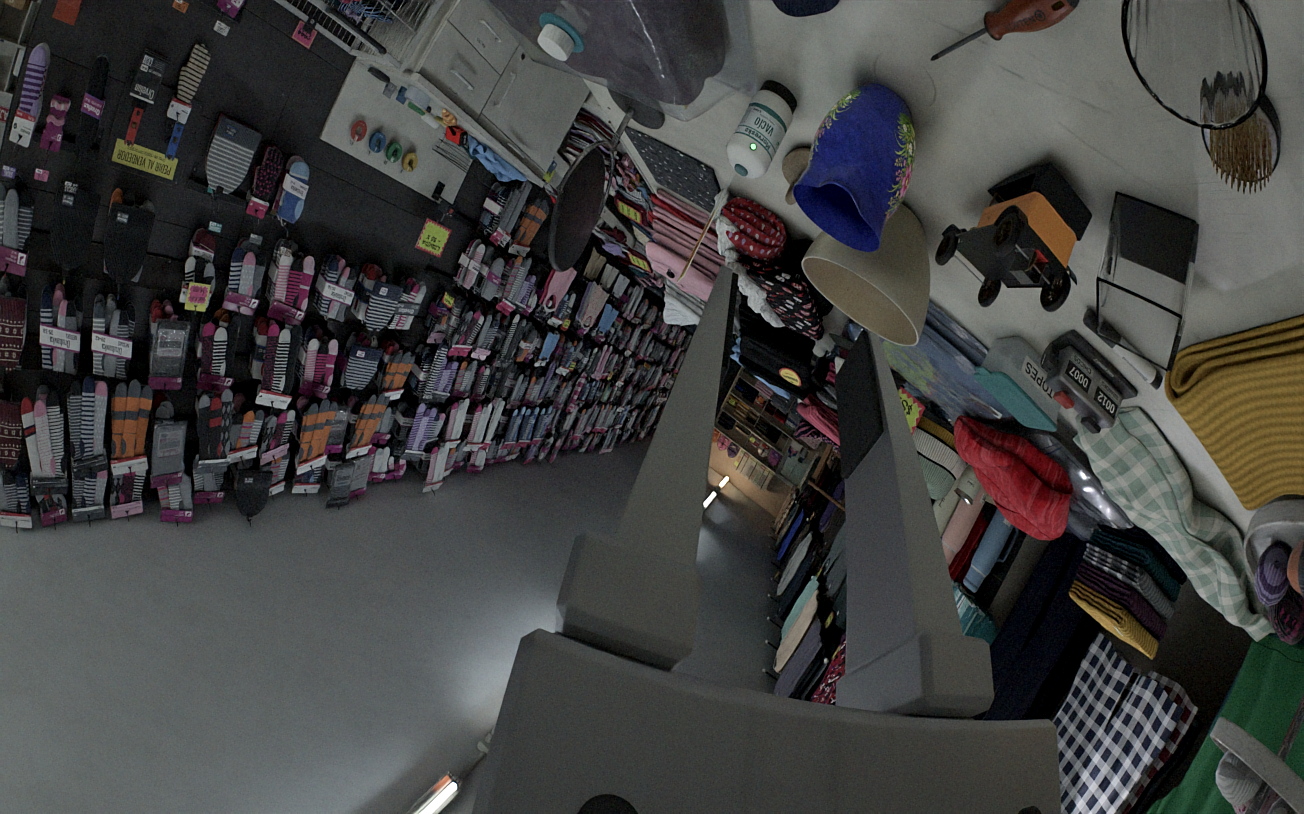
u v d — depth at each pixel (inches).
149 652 28.60
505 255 117.17
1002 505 37.99
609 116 34.88
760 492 389.21
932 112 12.87
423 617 80.61
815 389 67.00
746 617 178.38
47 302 15.63
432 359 104.13
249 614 49.37
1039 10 5.84
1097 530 29.47
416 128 73.77
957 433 31.97
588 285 157.70
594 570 2.27
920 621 2.69
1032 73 8.18
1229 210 4.67
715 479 371.58
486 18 53.92
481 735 66.65
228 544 54.55
